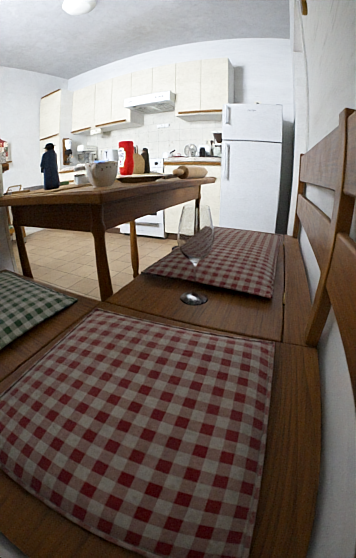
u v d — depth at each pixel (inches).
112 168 20.57
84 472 6.52
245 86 86.25
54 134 103.04
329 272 13.74
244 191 82.64
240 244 33.80
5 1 23.85
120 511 5.26
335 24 10.68
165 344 14.61
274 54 74.69
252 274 25.02
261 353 14.61
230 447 8.26
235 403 10.56
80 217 21.71
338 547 2.79
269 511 5.91
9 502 4.62
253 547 4.33
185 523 5.04
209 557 3.76
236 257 28.97
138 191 22.15
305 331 17.32
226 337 16.63
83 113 104.65
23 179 108.00
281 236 41.99
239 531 4.81
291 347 16.30
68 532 4.34
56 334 17.02
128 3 47.62
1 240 28.25
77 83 111.35
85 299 22.36
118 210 23.79
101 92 96.78
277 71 78.14
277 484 7.15
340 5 7.85
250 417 9.91
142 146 114.29
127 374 11.89
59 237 111.13
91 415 9.17
